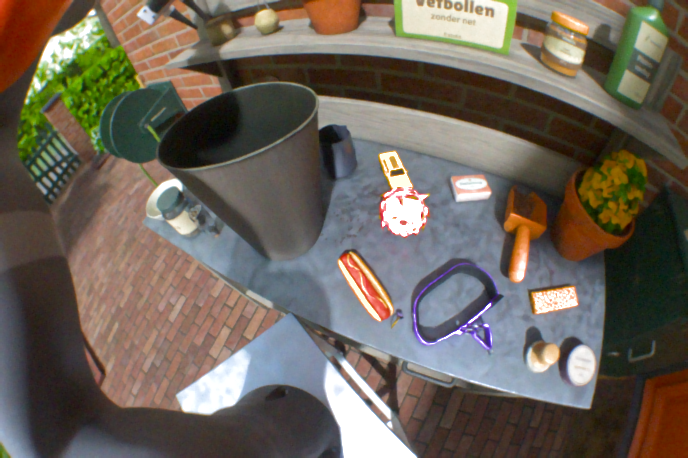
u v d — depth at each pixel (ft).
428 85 1.838
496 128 1.839
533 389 1.092
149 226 2.208
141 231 6.143
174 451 0.360
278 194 1.198
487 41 0.990
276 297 1.667
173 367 4.103
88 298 5.226
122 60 9.003
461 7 0.899
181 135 1.299
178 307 4.789
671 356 0.927
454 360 1.301
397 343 1.412
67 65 19.172
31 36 0.209
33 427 0.177
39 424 0.198
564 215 1.328
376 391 3.592
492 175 1.934
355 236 1.820
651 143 0.643
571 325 1.221
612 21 0.604
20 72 0.246
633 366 1.457
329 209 1.975
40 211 0.334
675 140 0.575
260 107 1.407
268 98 1.347
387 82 1.984
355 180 2.089
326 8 1.137
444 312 1.460
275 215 1.319
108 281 5.421
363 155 2.229
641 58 0.492
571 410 2.619
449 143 1.922
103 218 6.864
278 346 1.714
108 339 4.517
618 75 0.670
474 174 1.963
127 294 5.120
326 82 2.244
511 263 1.418
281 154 1.017
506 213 1.626
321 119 2.330
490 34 0.949
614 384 2.515
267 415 1.014
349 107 2.076
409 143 2.122
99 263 5.828
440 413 3.229
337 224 1.895
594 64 0.945
